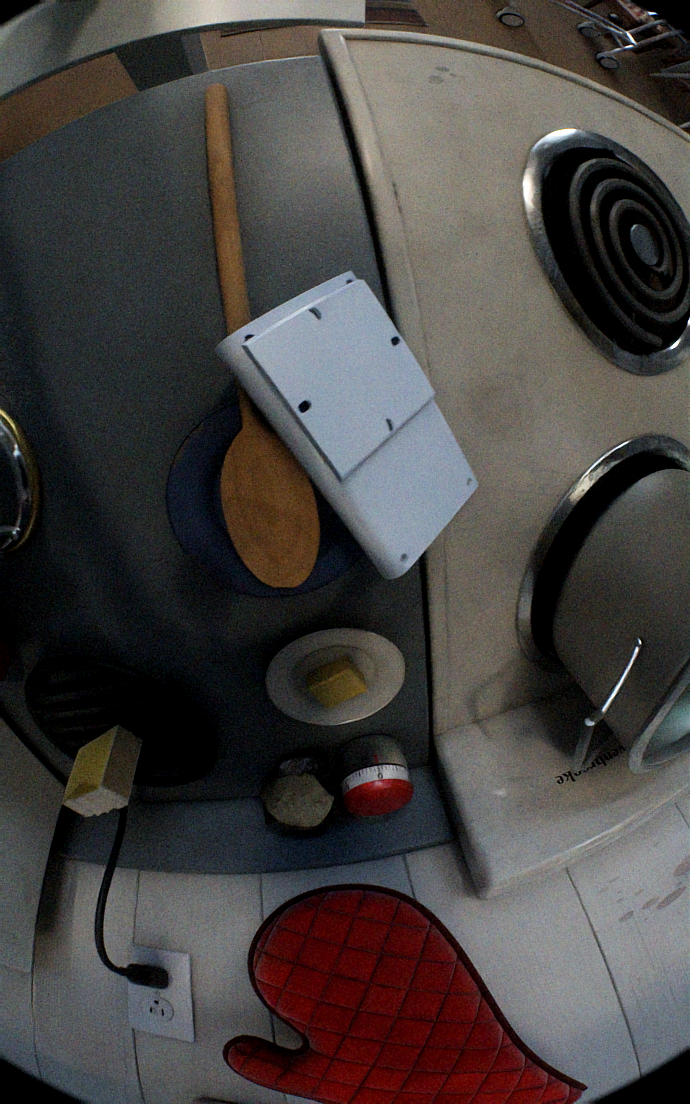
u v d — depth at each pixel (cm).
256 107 11.3
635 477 27.5
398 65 10.1
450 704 32.8
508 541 25.7
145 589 23.5
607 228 15.2
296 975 12.9
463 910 22.6
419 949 13.8
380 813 29.1
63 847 28.1
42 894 22.6
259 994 12.2
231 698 28.6
